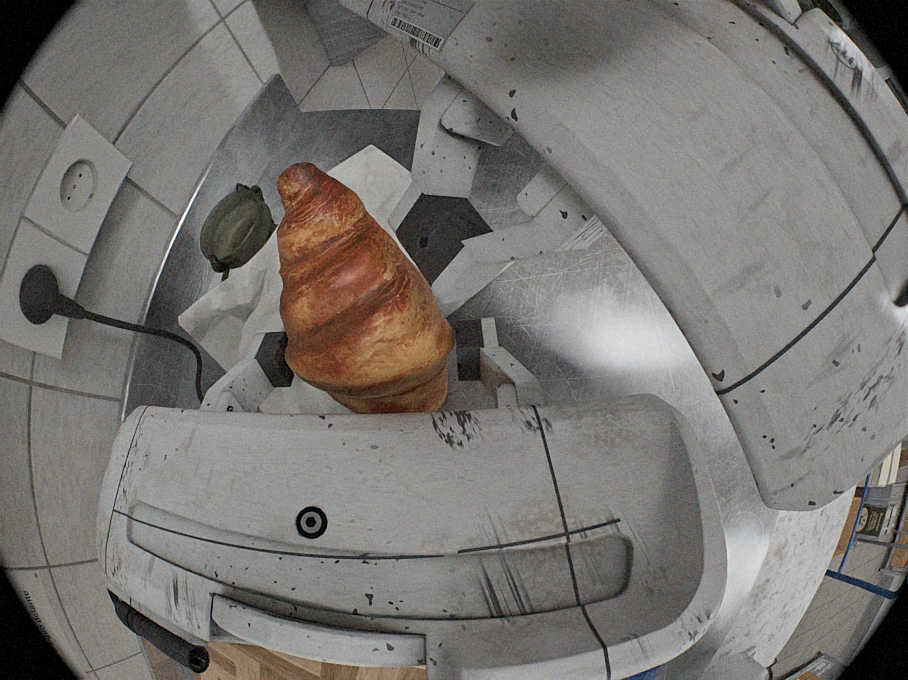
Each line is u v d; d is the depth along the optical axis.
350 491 0.075
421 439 0.085
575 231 0.062
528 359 0.284
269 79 0.301
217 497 0.071
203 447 0.082
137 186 0.200
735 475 0.240
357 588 0.060
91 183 0.135
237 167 0.313
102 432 0.201
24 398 0.099
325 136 0.361
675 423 0.080
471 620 0.053
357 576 0.062
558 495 0.072
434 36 0.058
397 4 0.060
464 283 0.088
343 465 0.080
